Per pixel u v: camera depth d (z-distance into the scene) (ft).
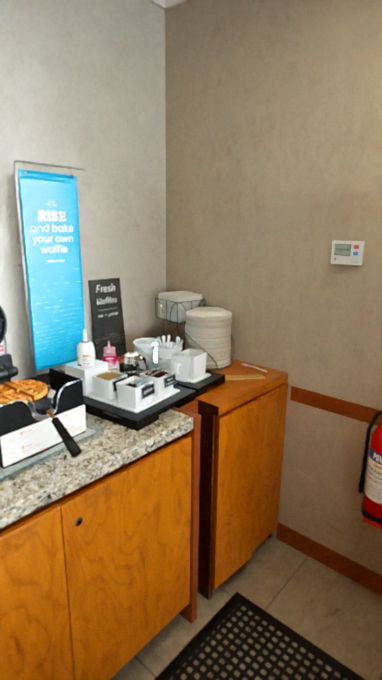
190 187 6.934
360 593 6.055
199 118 6.562
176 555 5.053
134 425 4.447
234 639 5.320
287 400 6.462
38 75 5.325
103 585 4.186
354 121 5.086
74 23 5.556
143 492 4.391
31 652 3.653
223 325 6.323
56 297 5.789
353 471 5.955
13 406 3.635
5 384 4.312
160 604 4.985
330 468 6.189
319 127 5.374
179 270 7.445
